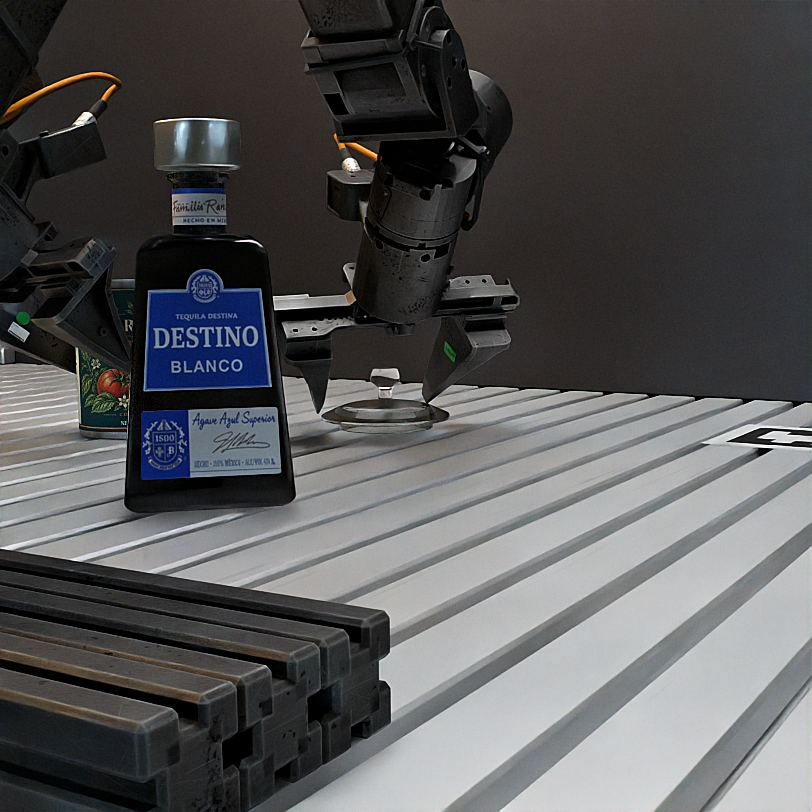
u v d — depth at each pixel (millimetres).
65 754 247
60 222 1366
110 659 275
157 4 1266
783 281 979
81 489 644
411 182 708
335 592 444
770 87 968
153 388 573
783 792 274
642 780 282
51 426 885
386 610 420
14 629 297
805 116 957
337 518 583
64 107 1346
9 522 569
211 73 1240
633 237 1037
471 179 730
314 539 526
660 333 1034
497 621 406
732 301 1001
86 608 315
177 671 267
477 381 1126
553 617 411
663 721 317
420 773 287
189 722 252
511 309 839
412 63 662
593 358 1067
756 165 980
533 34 1063
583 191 1055
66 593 329
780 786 277
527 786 302
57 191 1364
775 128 969
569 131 1056
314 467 706
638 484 642
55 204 1367
